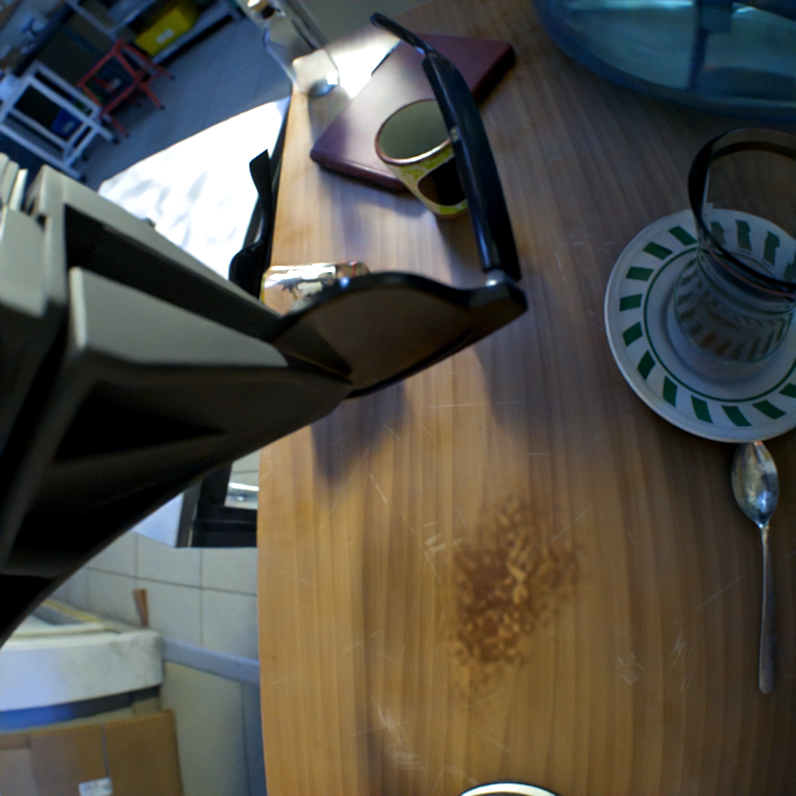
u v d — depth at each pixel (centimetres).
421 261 25.9
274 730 22.0
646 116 21.9
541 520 19.4
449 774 17.5
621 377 19.5
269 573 24.9
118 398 7.7
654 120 21.6
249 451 11.2
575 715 16.2
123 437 7.5
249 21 219.8
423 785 17.8
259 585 24.9
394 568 21.8
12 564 7.1
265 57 191.1
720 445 16.7
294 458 26.2
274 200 42.2
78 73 269.9
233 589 114.9
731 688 13.6
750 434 15.0
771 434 14.5
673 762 13.6
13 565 7.2
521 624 18.5
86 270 8.2
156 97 243.1
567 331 21.2
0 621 7.7
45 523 8.2
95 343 5.1
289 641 23.1
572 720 16.2
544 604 18.3
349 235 28.9
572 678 16.8
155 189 50.0
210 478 36.6
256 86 184.0
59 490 8.2
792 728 11.5
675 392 17.1
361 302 9.1
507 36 28.2
